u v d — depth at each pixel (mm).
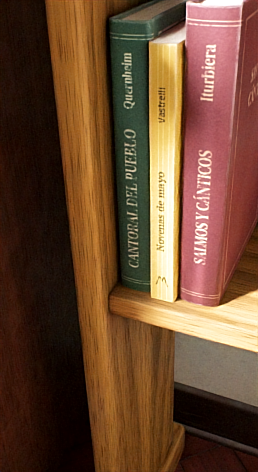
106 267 379
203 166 320
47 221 497
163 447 667
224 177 321
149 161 336
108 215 364
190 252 358
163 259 365
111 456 484
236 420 731
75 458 750
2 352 471
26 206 459
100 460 494
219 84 291
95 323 398
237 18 272
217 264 356
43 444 587
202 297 373
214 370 714
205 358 709
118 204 364
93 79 305
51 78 455
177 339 712
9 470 527
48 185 486
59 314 559
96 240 356
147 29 293
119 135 333
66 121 315
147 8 336
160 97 304
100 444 480
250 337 357
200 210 337
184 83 302
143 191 348
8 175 426
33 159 455
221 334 366
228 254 372
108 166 348
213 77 290
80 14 279
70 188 340
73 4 276
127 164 341
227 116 300
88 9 285
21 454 543
